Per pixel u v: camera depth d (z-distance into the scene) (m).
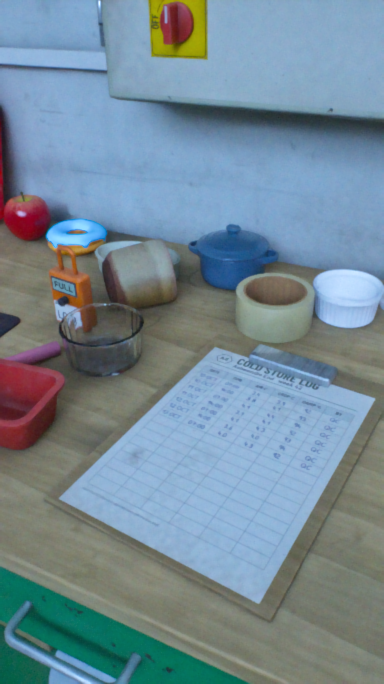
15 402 0.646
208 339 0.755
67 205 1.084
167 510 0.519
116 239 1.025
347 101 0.642
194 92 0.712
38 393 0.631
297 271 0.908
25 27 0.937
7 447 0.588
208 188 0.940
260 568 0.469
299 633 0.428
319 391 0.654
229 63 0.676
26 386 0.633
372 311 0.762
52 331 0.779
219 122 0.876
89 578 0.469
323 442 0.586
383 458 0.573
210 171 0.923
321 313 0.779
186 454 0.577
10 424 0.550
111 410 0.641
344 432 0.598
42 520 0.519
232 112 0.860
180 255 0.965
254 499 0.527
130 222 1.041
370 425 0.606
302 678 0.402
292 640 0.424
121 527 0.505
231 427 0.608
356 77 0.626
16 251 0.992
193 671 0.494
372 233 0.860
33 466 0.574
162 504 0.525
